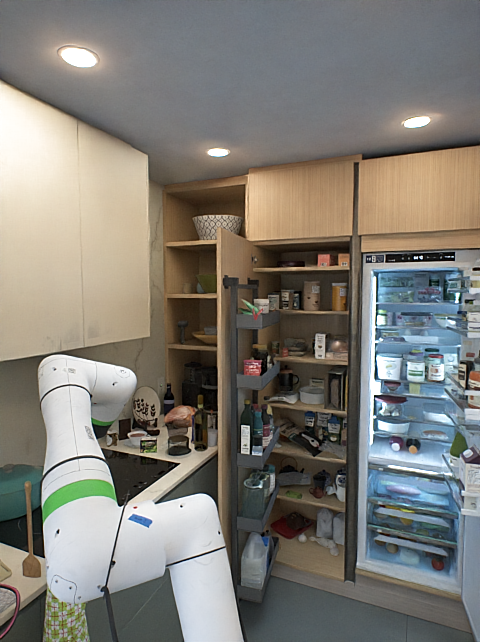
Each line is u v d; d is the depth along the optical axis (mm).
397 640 2098
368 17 1089
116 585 645
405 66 1328
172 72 1361
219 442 1943
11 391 1803
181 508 732
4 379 1771
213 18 1092
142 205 2033
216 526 740
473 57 1278
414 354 2308
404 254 2151
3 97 1349
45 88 1467
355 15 1081
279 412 3015
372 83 1437
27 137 1434
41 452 1957
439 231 2045
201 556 697
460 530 2137
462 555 2142
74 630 1129
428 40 1190
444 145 2054
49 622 1121
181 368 3043
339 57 1276
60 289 1584
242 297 2241
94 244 1742
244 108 1632
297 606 2325
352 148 2094
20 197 1416
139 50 1236
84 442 792
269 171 2378
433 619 2209
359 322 2230
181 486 1930
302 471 2922
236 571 2035
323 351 2582
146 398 2615
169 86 1455
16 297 1412
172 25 1120
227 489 2041
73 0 1023
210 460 2207
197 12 1068
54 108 1608
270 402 2703
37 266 1486
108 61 1295
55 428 821
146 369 2695
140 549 659
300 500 2648
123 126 1807
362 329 2266
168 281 2855
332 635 2129
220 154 2169
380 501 2302
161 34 1159
